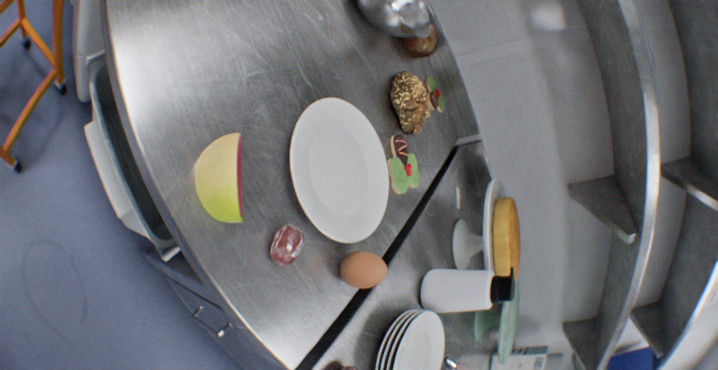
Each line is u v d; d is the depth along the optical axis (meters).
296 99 0.325
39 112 0.452
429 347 0.412
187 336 0.847
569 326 0.795
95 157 0.291
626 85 0.324
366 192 0.388
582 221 0.670
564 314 0.819
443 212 0.598
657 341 0.397
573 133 0.599
